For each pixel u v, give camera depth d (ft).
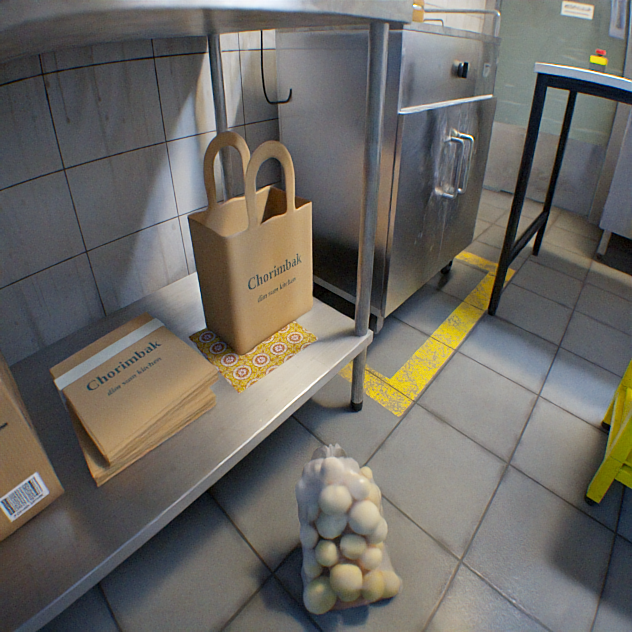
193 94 3.472
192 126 3.580
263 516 2.771
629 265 5.971
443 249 4.582
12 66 2.279
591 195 7.405
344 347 3.019
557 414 3.490
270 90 4.132
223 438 2.332
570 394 3.688
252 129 4.129
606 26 6.026
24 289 2.868
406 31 2.731
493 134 8.471
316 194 3.989
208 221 2.915
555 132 7.501
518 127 8.012
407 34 2.751
